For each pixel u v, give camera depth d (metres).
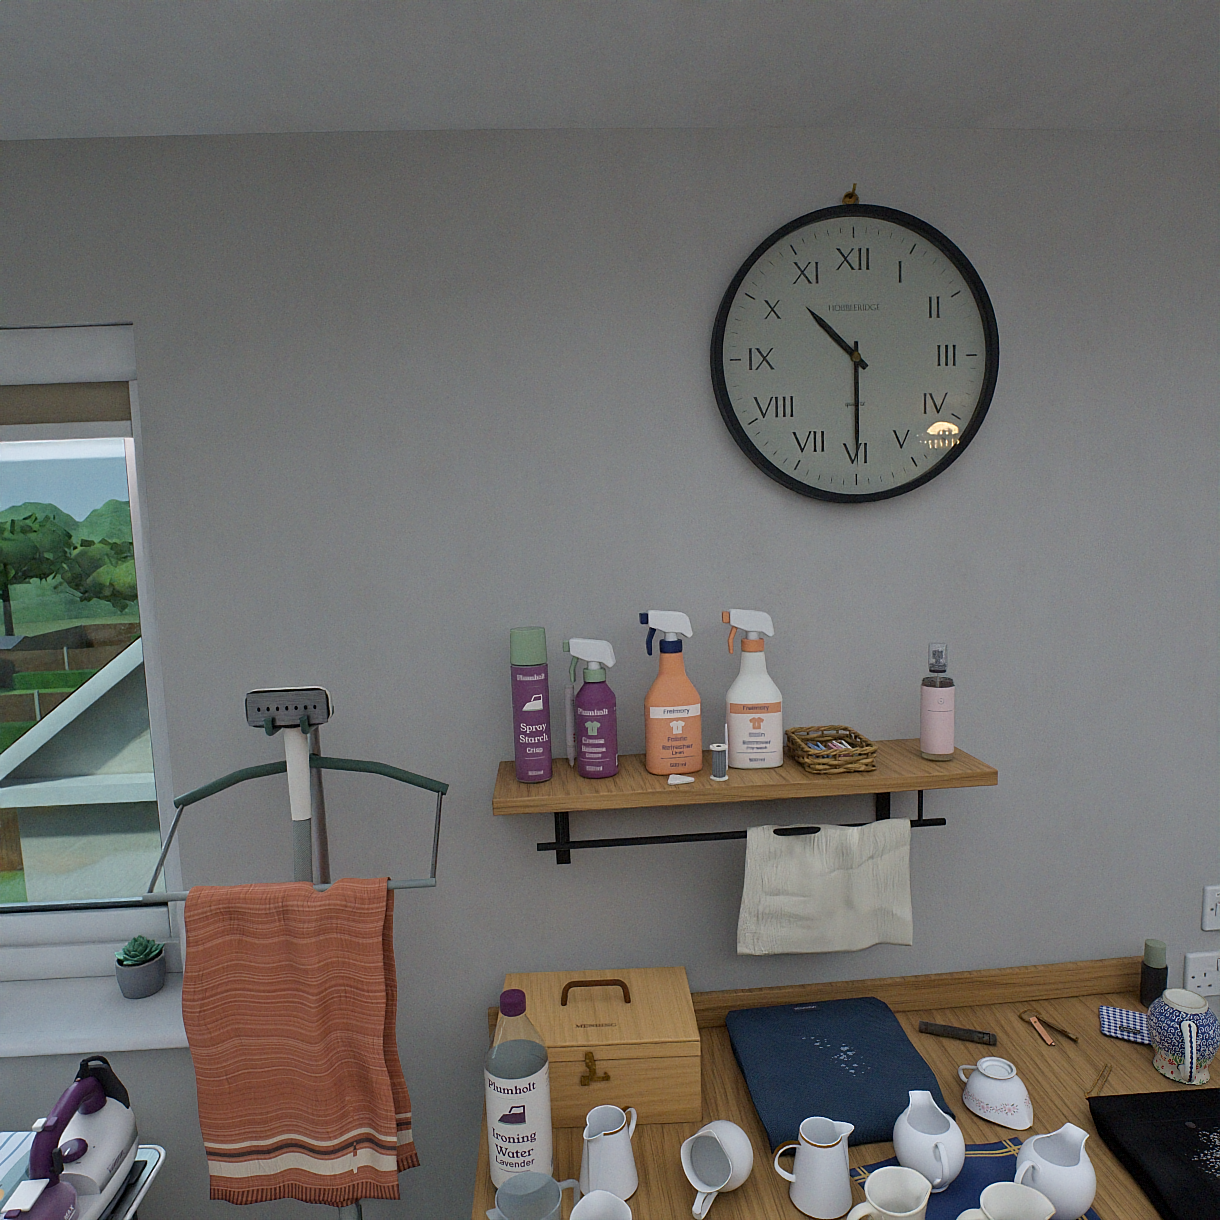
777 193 1.354
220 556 1.353
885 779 1.254
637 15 1.027
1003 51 1.131
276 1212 1.470
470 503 1.371
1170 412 1.433
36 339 1.319
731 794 1.240
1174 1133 1.107
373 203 1.315
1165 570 1.461
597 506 1.385
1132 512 1.446
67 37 1.014
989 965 1.512
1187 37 1.101
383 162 1.310
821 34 1.081
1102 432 1.429
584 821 1.436
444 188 1.320
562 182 1.331
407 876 1.425
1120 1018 1.412
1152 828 1.507
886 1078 1.232
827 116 1.311
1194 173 1.396
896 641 1.441
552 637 1.401
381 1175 1.156
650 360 1.367
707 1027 1.450
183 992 1.118
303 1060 1.127
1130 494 1.443
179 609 1.357
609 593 1.400
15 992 1.535
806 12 1.031
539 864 1.438
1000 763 1.475
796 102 1.263
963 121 1.339
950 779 1.260
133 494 1.521
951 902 1.495
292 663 1.377
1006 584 1.444
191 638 1.363
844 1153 1.056
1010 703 1.465
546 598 1.394
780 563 1.414
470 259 1.333
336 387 1.339
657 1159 1.152
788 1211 1.054
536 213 1.333
